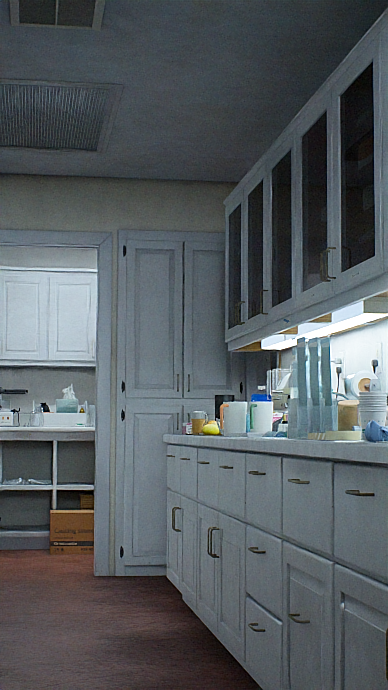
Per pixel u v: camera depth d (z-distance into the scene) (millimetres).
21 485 7962
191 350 6689
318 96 3945
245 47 4421
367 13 4047
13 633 4690
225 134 5734
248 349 5787
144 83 4890
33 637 4603
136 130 5665
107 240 6683
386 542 2174
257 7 3997
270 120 5469
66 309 8351
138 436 6606
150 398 6651
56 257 8698
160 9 4021
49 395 8611
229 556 3882
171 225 6767
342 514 2485
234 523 3794
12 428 7930
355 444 2330
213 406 6685
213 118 5439
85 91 5017
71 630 4771
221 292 6744
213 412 6682
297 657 2878
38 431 7959
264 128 5615
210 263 6747
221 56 4530
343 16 4079
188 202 6794
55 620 5018
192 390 6673
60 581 6308
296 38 4314
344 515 2469
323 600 2650
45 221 6652
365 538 2311
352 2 3943
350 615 2410
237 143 5914
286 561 3018
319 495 2685
